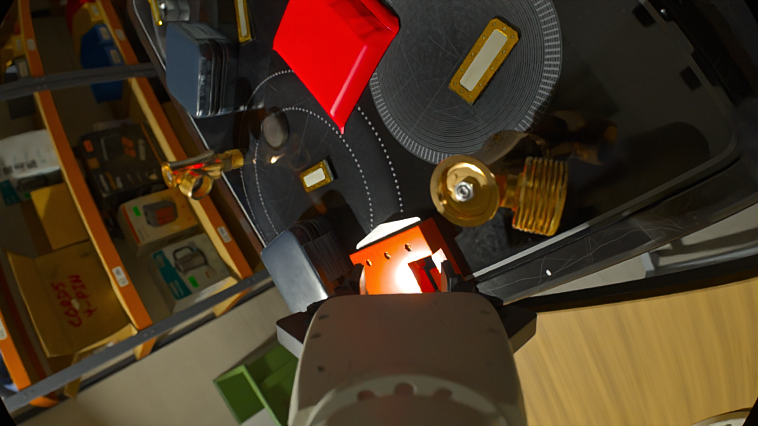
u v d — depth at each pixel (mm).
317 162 402
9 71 1371
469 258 312
